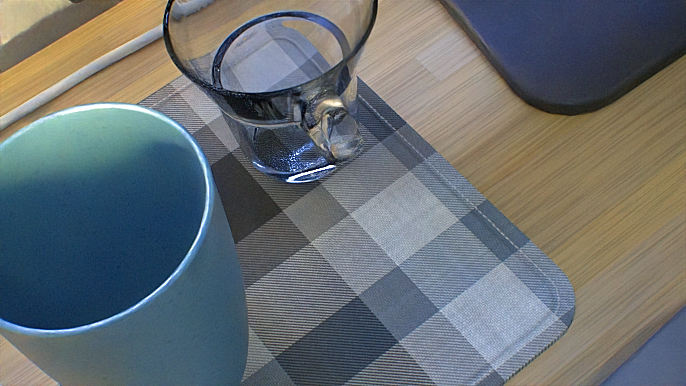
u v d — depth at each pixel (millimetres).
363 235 435
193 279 311
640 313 403
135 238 399
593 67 459
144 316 302
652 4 474
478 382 393
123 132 351
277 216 446
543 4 483
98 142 356
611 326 402
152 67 508
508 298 410
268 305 423
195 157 333
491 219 431
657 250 417
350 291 421
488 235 427
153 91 500
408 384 396
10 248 355
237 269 353
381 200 444
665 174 436
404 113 472
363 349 406
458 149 457
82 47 522
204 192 355
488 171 449
